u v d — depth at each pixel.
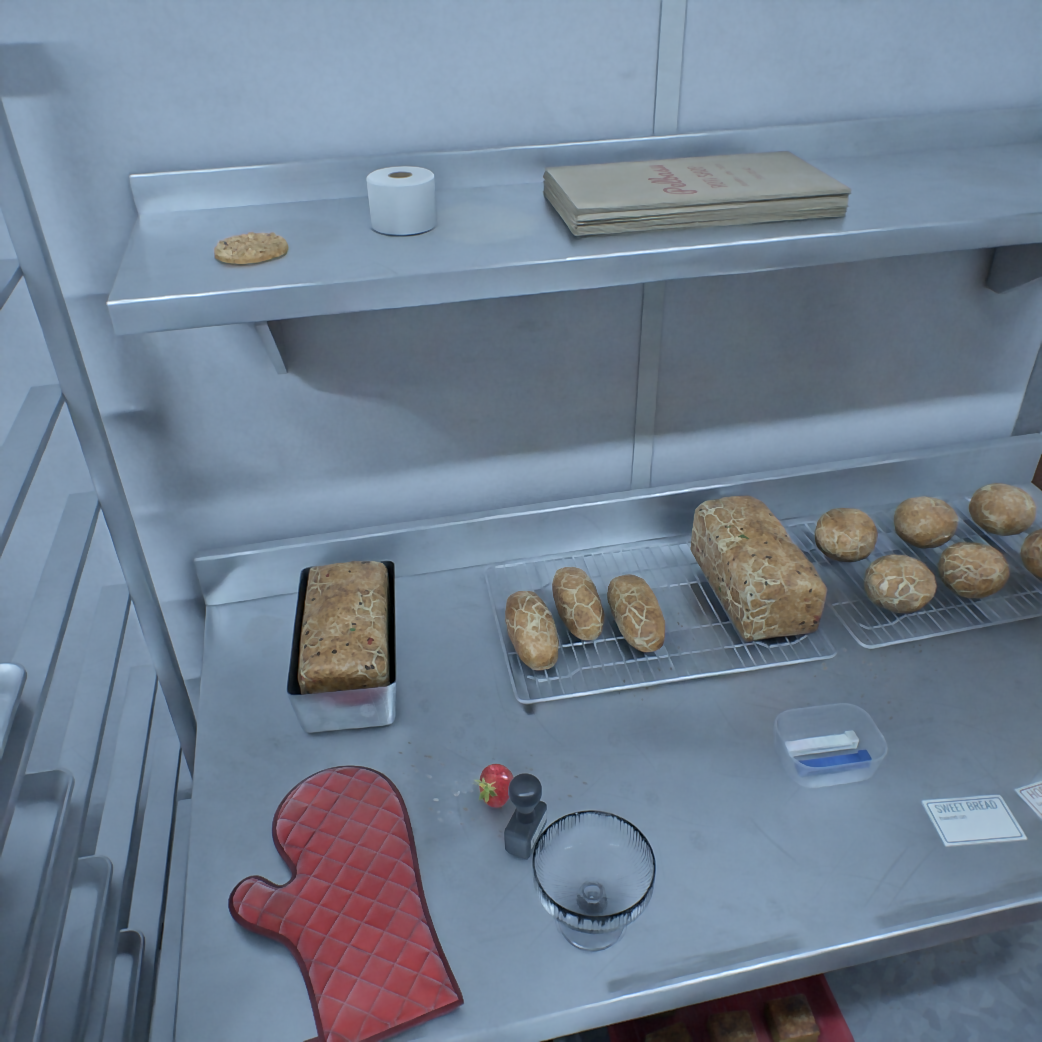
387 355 1.156
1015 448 1.431
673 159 1.027
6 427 1.101
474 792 1.006
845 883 0.910
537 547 1.333
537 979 0.837
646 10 0.999
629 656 1.173
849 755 1.020
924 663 1.154
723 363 1.271
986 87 1.132
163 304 0.801
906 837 0.951
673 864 0.930
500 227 0.932
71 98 0.927
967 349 1.350
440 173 1.031
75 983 0.907
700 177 0.969
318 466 1.223
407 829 0.948
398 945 0.836
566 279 0.870
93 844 1.525
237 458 1.190
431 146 1.029
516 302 1.154
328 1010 0.792
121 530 1.116
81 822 0.893
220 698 1.125
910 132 1.126
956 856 0.932
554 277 0.866
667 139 1.066
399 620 1.235
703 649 1.161
